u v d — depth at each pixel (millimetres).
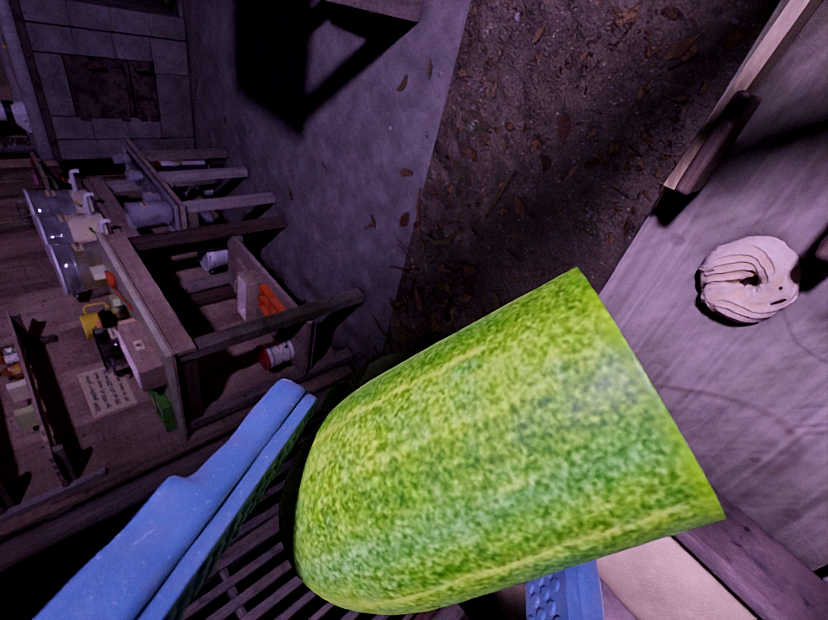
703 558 231
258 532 1842
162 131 2935
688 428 288
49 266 2347
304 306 1865
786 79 208
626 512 70
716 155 215
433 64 1378
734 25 833
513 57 1177
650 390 66
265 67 2124
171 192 2147
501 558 78
